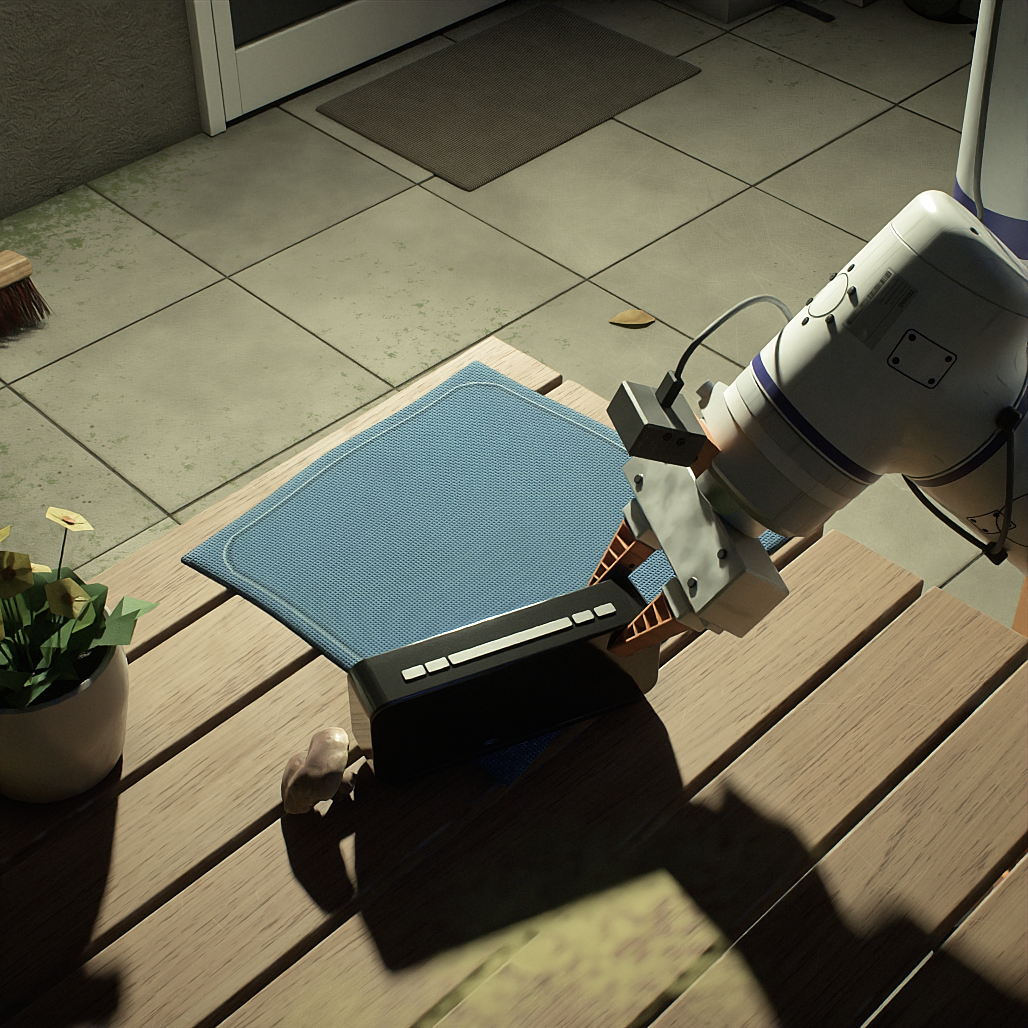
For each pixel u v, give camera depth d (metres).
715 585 1.009
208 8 2.988
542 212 2.942
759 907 1.013
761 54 3.354
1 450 2.484
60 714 1.004
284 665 1.150
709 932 0.994
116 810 1.061
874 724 1.109
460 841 1.043
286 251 2.856
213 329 2.696
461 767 1.085
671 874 1.024
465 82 3.261
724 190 2.990
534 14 3.466
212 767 1.086
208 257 2.844
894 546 2.327
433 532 1.244
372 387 2.588
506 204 2.962
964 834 1.045
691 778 1.078
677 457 0.991
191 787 1.074
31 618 1.035
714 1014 0.955
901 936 0.992
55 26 2.827
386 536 1.241
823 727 1.108
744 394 1.009
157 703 1.125
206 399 2.567
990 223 1.066
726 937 0.995
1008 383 0.983
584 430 1.327
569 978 0.972
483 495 1.273
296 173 3.038
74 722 1.014
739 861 1.031
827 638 1.166
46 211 2.951
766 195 2.978
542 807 1.061
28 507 2.394
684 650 1.158
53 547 2.334
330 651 1.157
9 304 2.642
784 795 1.067
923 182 3.007
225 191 2.995
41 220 2.930
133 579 1.211
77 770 1.044
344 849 1.039
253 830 1.055
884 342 0.961
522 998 0.963
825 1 3.519
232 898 1.013
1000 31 0.997
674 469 1.070
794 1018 0.953
